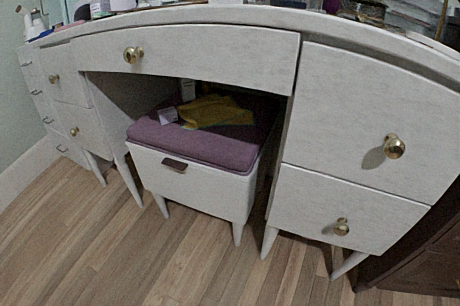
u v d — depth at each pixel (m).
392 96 0.213
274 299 0.602
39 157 0.928
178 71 0.313
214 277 0.657
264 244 0.615
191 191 0.579
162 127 0.534
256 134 0.522
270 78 0.267
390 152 0.227
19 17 0.535
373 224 0.354
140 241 0.737
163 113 0.531
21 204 0.763
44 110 0.763
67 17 0.542
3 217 0.671
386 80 0.206
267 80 0.271
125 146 0.664
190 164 0.503
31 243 0.621
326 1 0.329
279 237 0.788
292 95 0.291
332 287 0.623
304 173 0.346
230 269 0.683
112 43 0.320
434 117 0.199
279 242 0.770
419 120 0.212
